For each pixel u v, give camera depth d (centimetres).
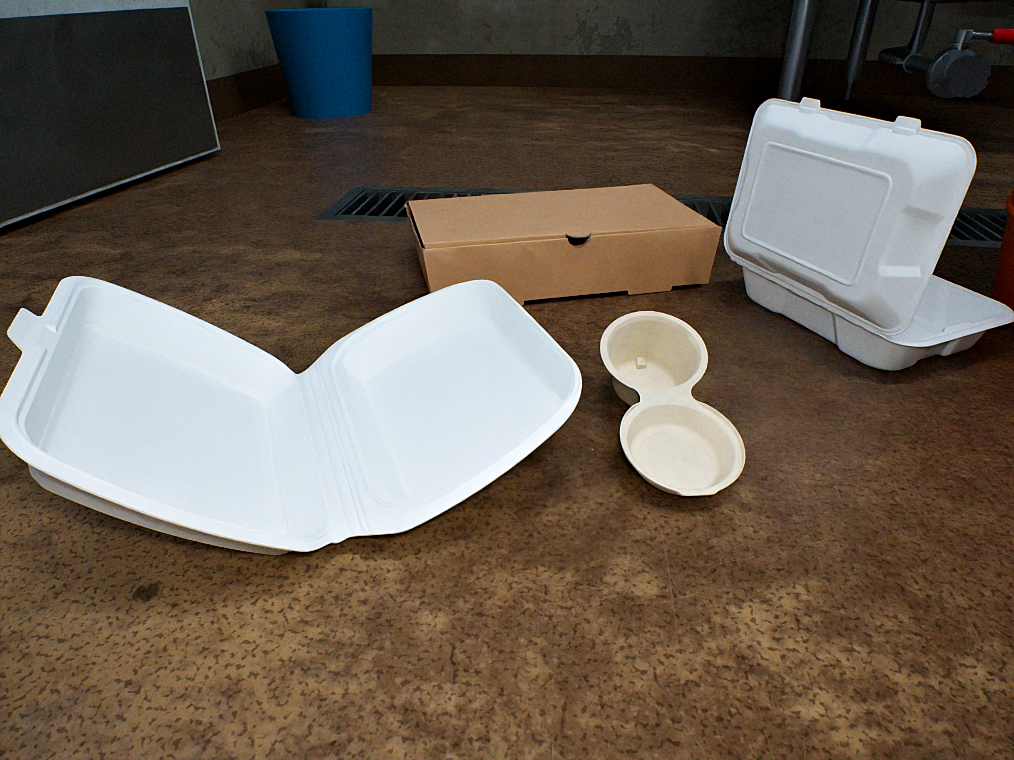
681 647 31.6
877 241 47.4
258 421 47.2
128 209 96.7
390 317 53.4
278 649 31.6
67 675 30.3
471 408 44.8
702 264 67.6
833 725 28.0
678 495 41.1
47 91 89.6
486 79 212.7
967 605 33.3
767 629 32.4
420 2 203.3
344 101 161.9
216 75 160.2
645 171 113.0
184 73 114.2
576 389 38.2
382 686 29.9
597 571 35.8
